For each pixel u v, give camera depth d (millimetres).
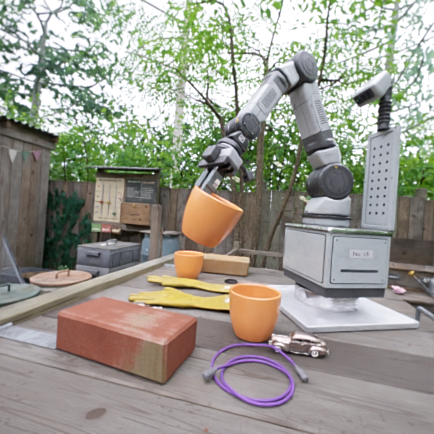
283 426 341
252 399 373
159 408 351
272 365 463
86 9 10749
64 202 4033
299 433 327
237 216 525
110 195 3621
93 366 430
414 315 794
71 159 5049
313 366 477
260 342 554
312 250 733
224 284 987
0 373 397
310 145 821
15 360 432
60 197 4054
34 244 3835
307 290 760
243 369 452
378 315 719
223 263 1135
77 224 4005
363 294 705
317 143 802
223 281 1031
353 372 467
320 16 2863
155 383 400
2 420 314
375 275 705
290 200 3272
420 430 345
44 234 3985
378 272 707
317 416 356
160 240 2470
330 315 693
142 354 405
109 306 513
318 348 506
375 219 768
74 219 3987
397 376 465
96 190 3675
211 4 1943
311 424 342
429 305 2206
